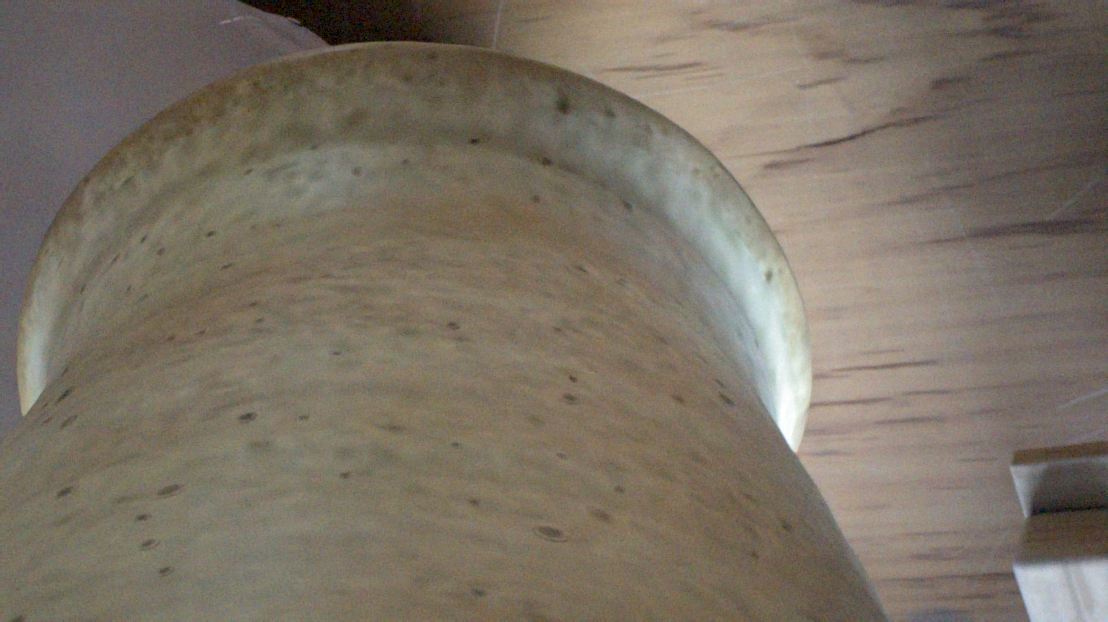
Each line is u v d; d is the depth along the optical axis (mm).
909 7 372
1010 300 392
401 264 158
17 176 330
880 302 401
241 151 177
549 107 176
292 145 175
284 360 147
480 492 131
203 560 126
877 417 413
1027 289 390
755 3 380
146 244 177
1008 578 422
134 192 182
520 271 160
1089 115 371
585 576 125
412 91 176
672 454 143
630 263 170
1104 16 362
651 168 177
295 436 137
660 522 134
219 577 124
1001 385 401
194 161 179
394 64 177
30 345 193
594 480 135
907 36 374
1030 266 388
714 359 164
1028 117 374
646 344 156
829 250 399
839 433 418
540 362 147
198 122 180
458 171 171
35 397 194
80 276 185
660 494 136
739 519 139
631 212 174
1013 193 382
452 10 401
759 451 152
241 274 162
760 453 152
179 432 141
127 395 150
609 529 131
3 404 304
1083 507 353
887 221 393
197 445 138
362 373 144
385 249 161
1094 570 343
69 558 131
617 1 389
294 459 135
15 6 354
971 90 375
